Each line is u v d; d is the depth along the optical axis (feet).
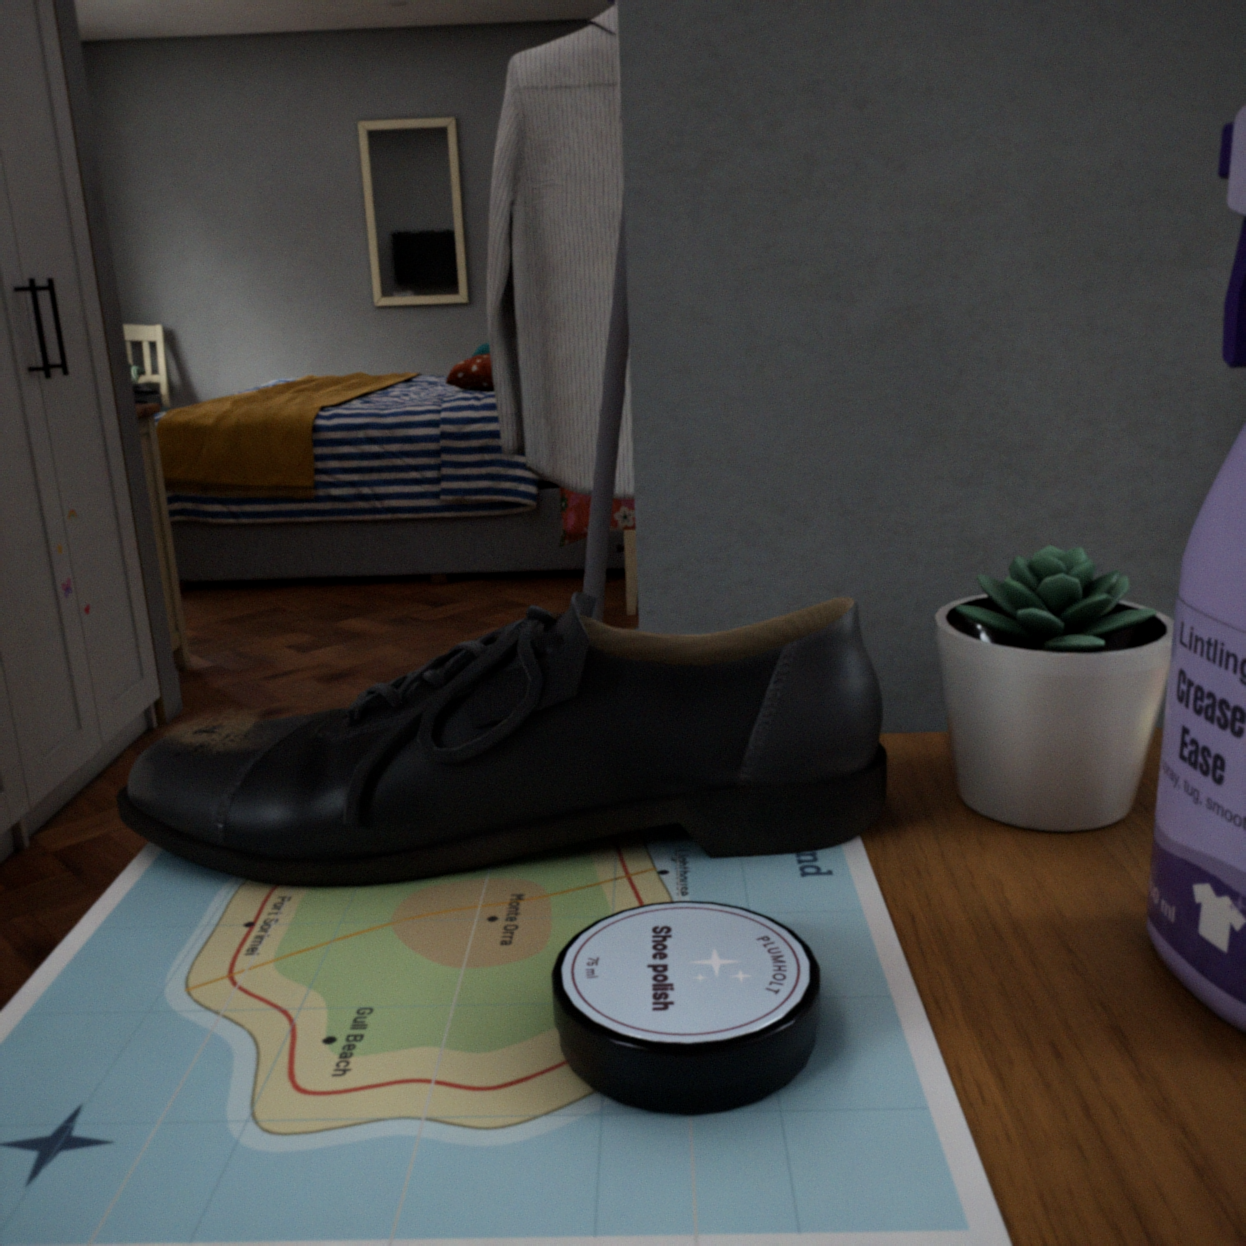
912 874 1.419
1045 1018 1.143
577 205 6.269
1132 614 1.463
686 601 2.036
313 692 10.904
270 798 1.439
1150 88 1.798
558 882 1.419
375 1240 0.901
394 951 1.287
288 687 11.064
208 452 14.078
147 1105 1.059
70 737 8.590
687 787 1.445
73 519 8.708
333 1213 0.929
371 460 14.116
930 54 1.790
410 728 1.453
